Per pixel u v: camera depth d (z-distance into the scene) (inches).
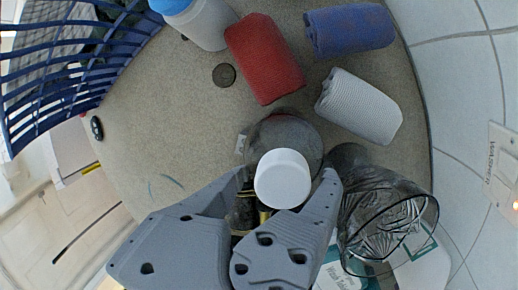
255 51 5.42
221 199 3.36
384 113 5.28
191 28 4.83
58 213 29.62
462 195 4.24
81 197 44.04
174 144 9.41
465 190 3.98
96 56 5.31
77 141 25.31
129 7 4.35
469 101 2.95
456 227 4.49
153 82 8.48
